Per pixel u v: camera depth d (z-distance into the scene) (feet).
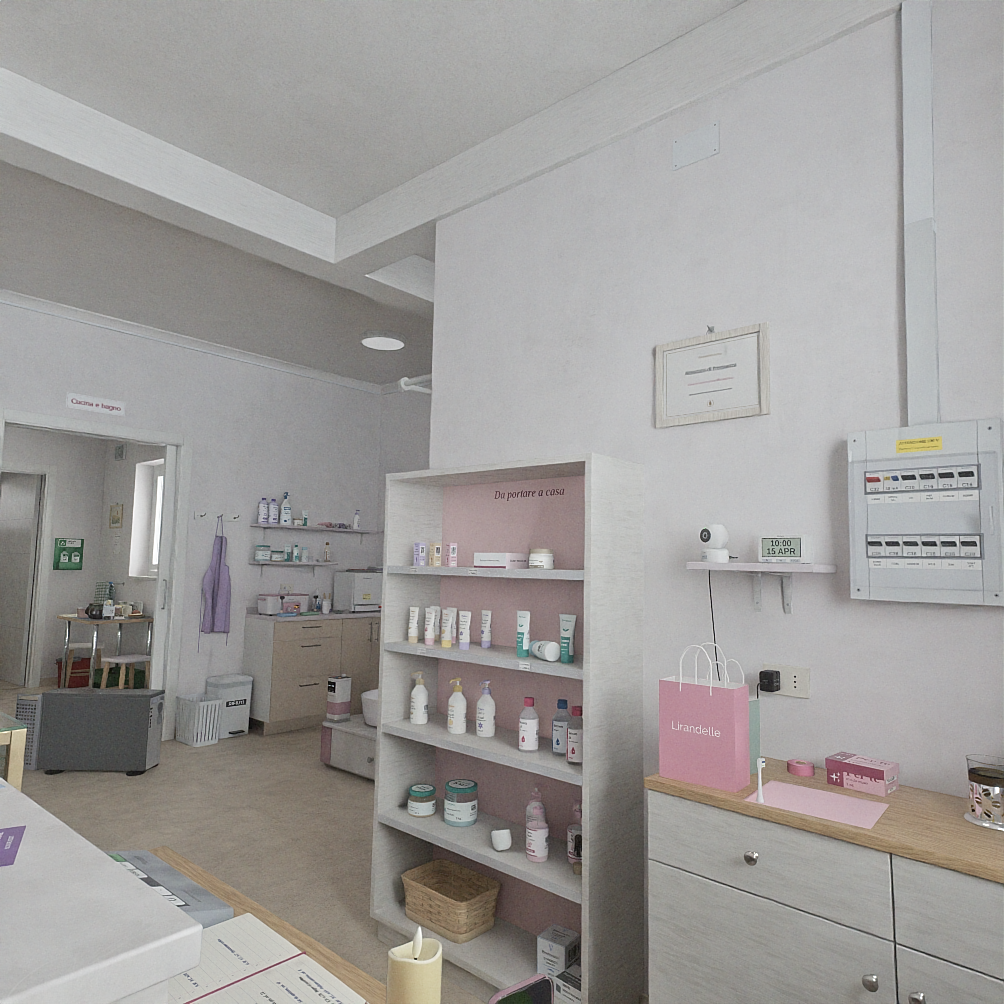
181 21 7.210
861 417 5.885
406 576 8.588
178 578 17.018
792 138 6.468
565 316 8.046
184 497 17.206
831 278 6.136
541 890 7.593
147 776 13.933
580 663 6.842
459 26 7.160
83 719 14.209
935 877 4.175
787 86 6.542
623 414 7.425
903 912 4.268
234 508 18.171
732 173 6.828
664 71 7.317
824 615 5.953
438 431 9.316
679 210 7.178
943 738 5.340
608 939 6.386
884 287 5.853
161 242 12.177
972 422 5.166
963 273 5.494
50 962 1.347
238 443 18.329
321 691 18.198
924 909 4.200
